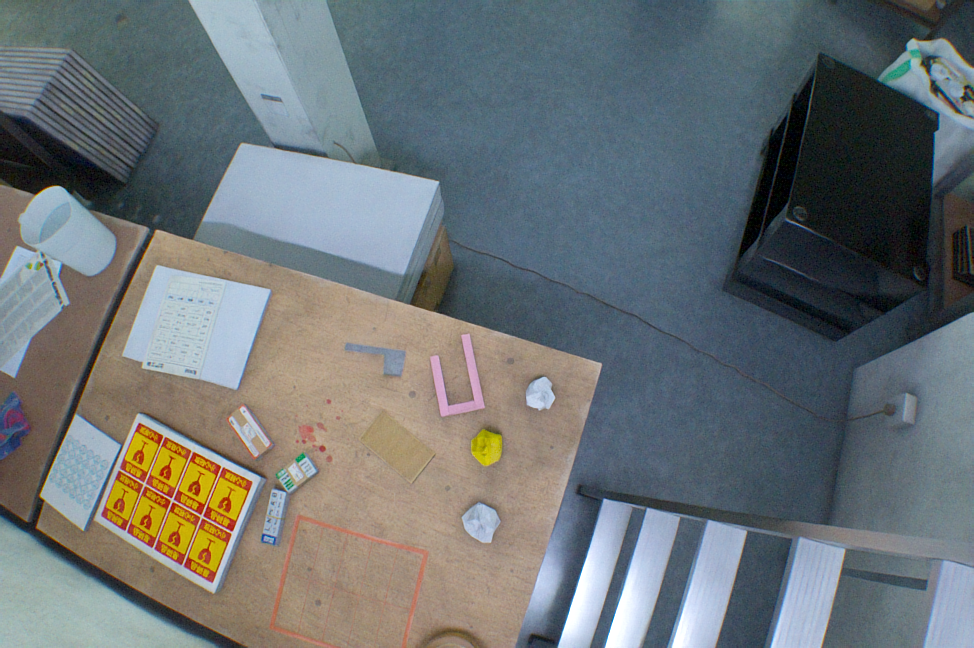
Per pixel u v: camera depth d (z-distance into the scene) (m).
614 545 1.451
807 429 1.763
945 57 1.687
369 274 1.389
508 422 1.036
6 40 2.411
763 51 2.200
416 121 2.101
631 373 1.825
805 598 0.726
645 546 1.216
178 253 1.142
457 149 2.061
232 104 2.157
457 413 1.039
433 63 2.181
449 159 2.049
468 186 2.016
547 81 2.145
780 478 1.723
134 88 2.216
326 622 0.943
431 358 1.062
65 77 1.572
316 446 1.029
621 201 1.992
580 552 1.679
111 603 0.887
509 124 2.089
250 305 1.095
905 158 1.432
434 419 1.040
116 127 1.907
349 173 1.470
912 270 1.334
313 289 1.112
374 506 0.999
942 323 1.662
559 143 2.062
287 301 1.106
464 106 2.116
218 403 1.052
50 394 1.062
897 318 1.862
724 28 2.235
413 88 2.147
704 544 0.984
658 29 2.227
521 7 2.266
